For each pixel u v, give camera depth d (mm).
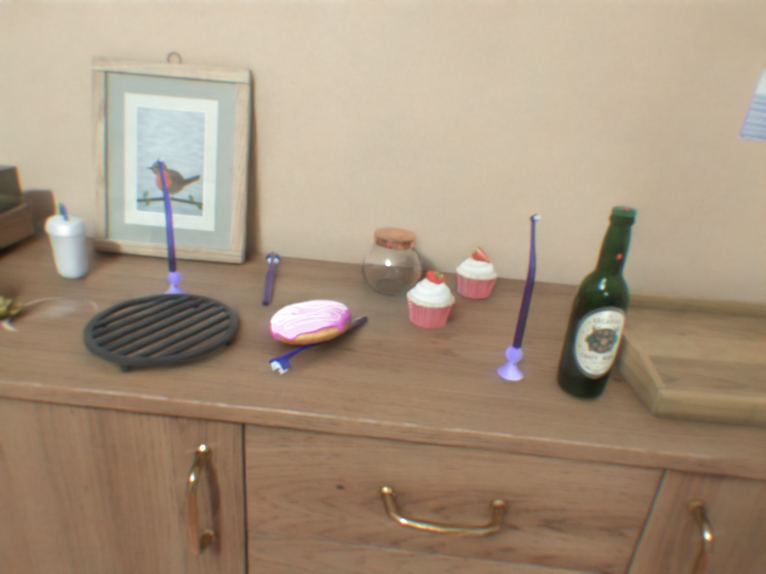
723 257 922
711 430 568
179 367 599
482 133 868
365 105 864
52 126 913
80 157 931
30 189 961
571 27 799
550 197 902
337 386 589
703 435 559
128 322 652
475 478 573
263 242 970
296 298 794
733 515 569
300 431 565
